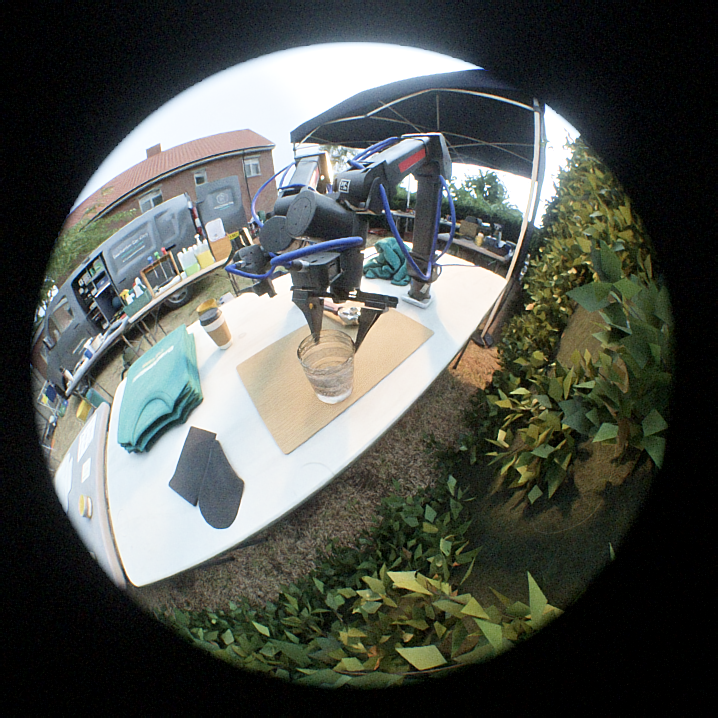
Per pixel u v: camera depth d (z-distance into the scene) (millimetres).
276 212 253
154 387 277
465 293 582
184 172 2970
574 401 98
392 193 197
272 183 6306
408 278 591
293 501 215
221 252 1212
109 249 789
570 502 83
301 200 154
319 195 146
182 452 243
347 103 597
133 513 125
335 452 265
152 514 145
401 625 76
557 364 184
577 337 258
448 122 1007
